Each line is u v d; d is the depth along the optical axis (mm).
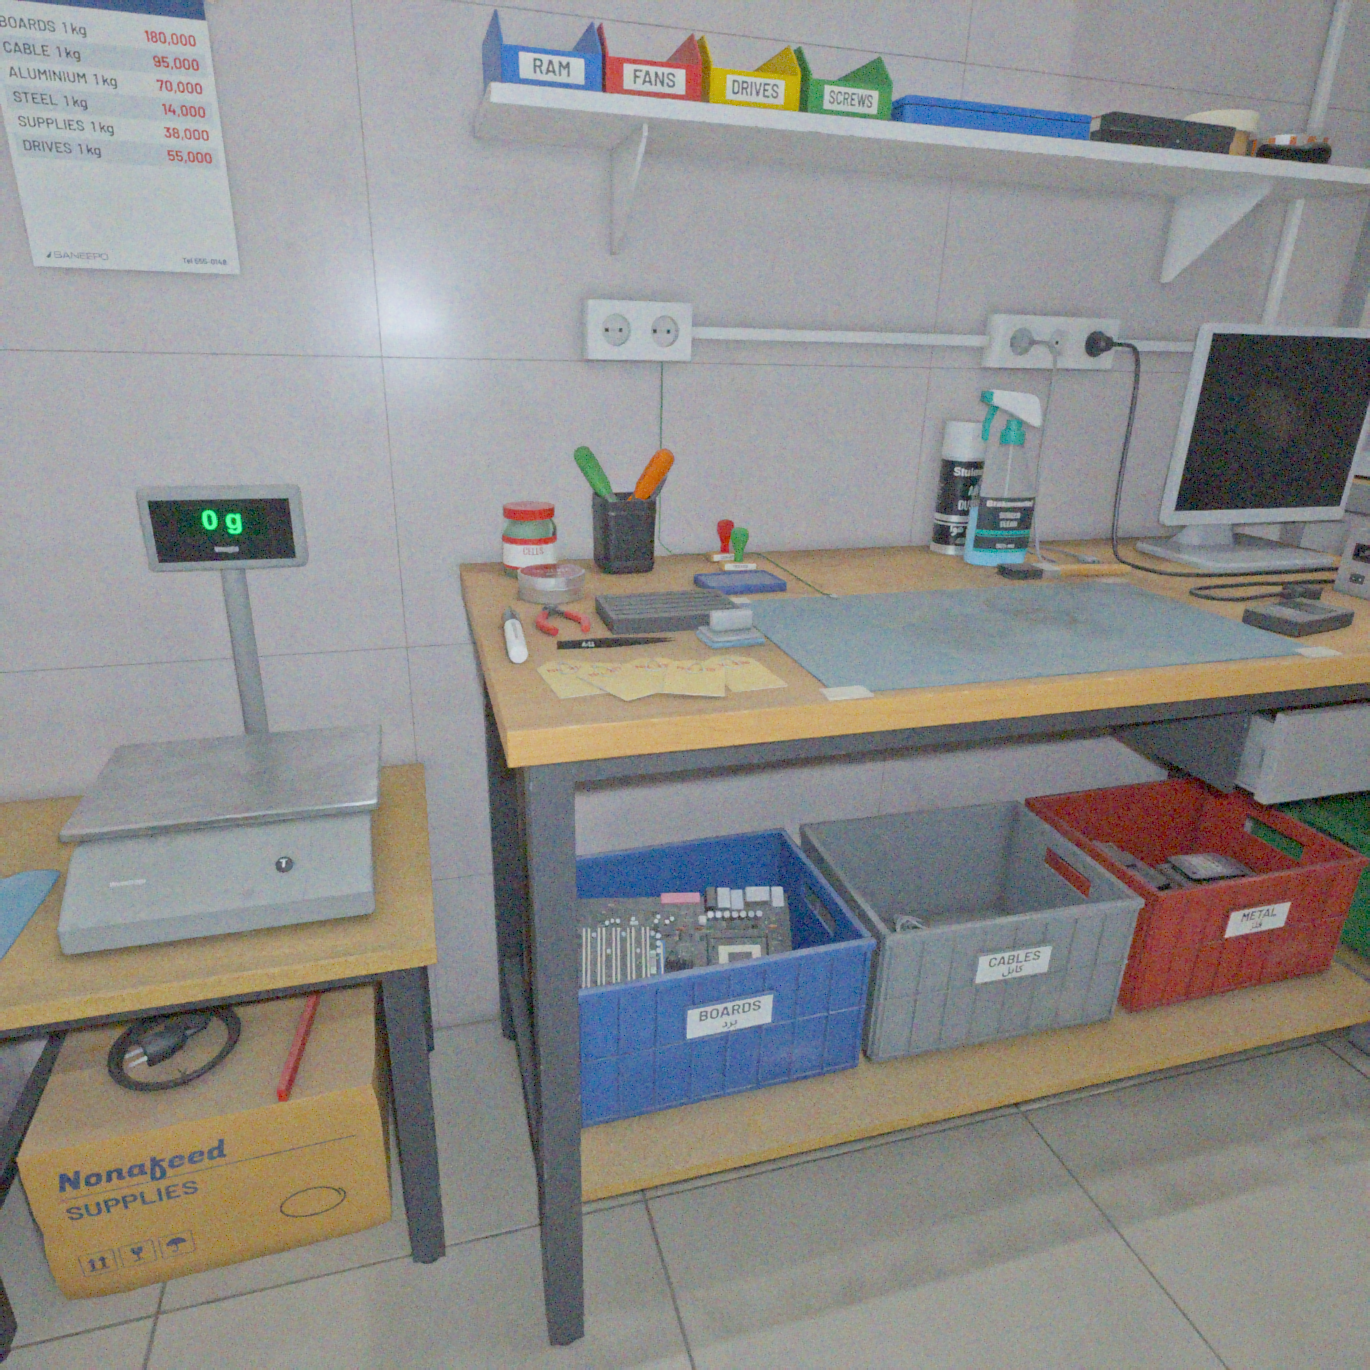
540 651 933
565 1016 895
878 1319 1106
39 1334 1066
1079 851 1369
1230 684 946
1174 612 1124
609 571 1238
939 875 1526
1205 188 1316
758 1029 1145
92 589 1169
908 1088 1201
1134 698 916
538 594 1094
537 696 816
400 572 1269
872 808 1645
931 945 1186
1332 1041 1576
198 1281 1129
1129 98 1321
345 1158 1146
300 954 941
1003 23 1237
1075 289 1402
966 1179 1296
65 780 1241
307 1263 1155
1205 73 1340
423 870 1094
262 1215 1138
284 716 1294
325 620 1263
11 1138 1116
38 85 980
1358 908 1588
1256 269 1478
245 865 976
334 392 1167
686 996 1096
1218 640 1019
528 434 1252
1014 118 1097
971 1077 1222
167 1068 1135
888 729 846
